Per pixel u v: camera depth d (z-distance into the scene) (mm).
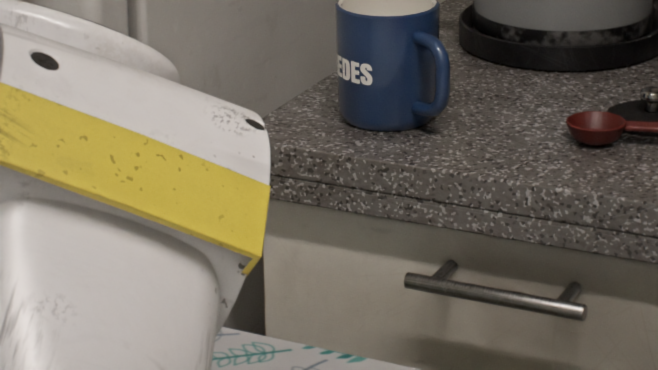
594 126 1365
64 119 454
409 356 1385
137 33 1341
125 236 453
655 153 1328
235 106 499
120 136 459
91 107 460
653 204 1236
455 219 1308
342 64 1381
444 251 1345
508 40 1538
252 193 472
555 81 1493
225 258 467
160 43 1361
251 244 463
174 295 452
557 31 1516
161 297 448
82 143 453
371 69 1362
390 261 1368
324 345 1417
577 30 1515
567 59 1510
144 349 436
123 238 452
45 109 453
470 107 1433
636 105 1405
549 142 1354
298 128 1392
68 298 434
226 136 479
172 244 460
